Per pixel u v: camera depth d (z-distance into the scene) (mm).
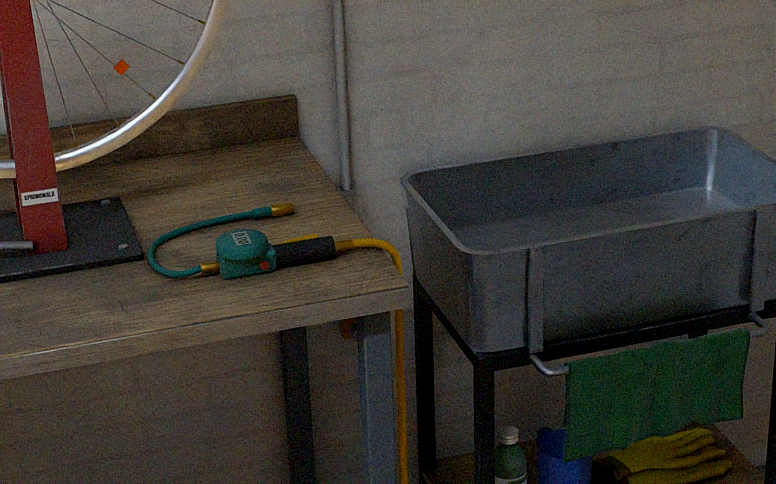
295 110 2653
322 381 2909
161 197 2454
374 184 2780
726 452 2993
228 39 2590
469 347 2572
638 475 2901
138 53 2552
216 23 2246
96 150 2266
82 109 2560
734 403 2642
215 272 2208
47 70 2517
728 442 3024
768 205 2572
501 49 2751
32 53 2132
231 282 2178
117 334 2052
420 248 2713
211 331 2086
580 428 2563
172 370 2803
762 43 2912
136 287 2173
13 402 2731
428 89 2738
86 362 2047
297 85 2660
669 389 2580
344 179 2732
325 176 2510
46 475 2808
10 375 2021
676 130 2886
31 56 2133
